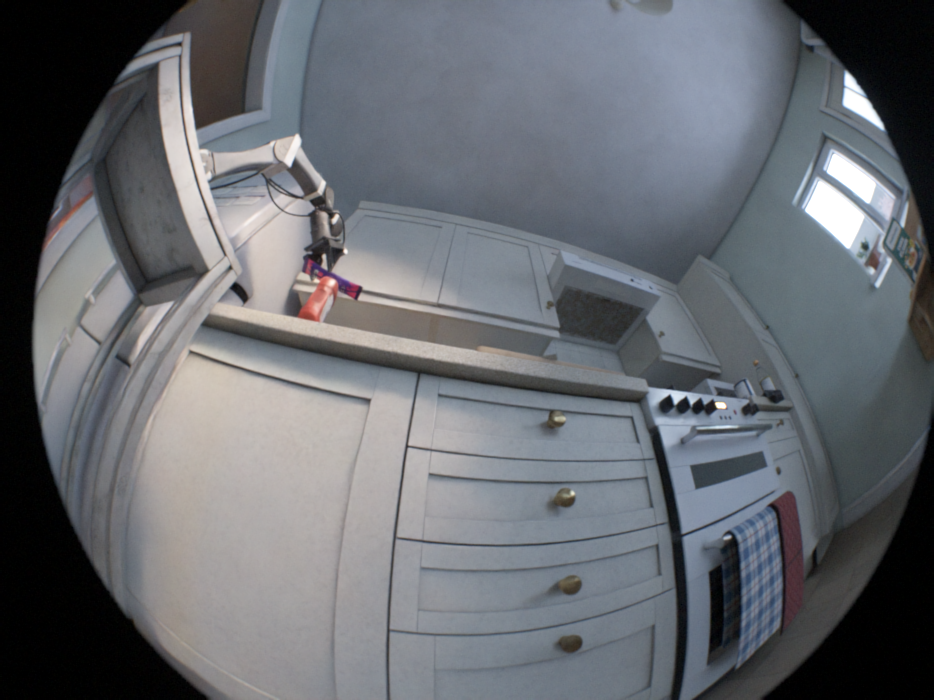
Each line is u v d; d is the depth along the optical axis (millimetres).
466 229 1508
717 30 458
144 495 155
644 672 170
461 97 1214
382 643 193
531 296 1232
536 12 755
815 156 598
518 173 1584
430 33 875
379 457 381
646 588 298
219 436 307
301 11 466
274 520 268
